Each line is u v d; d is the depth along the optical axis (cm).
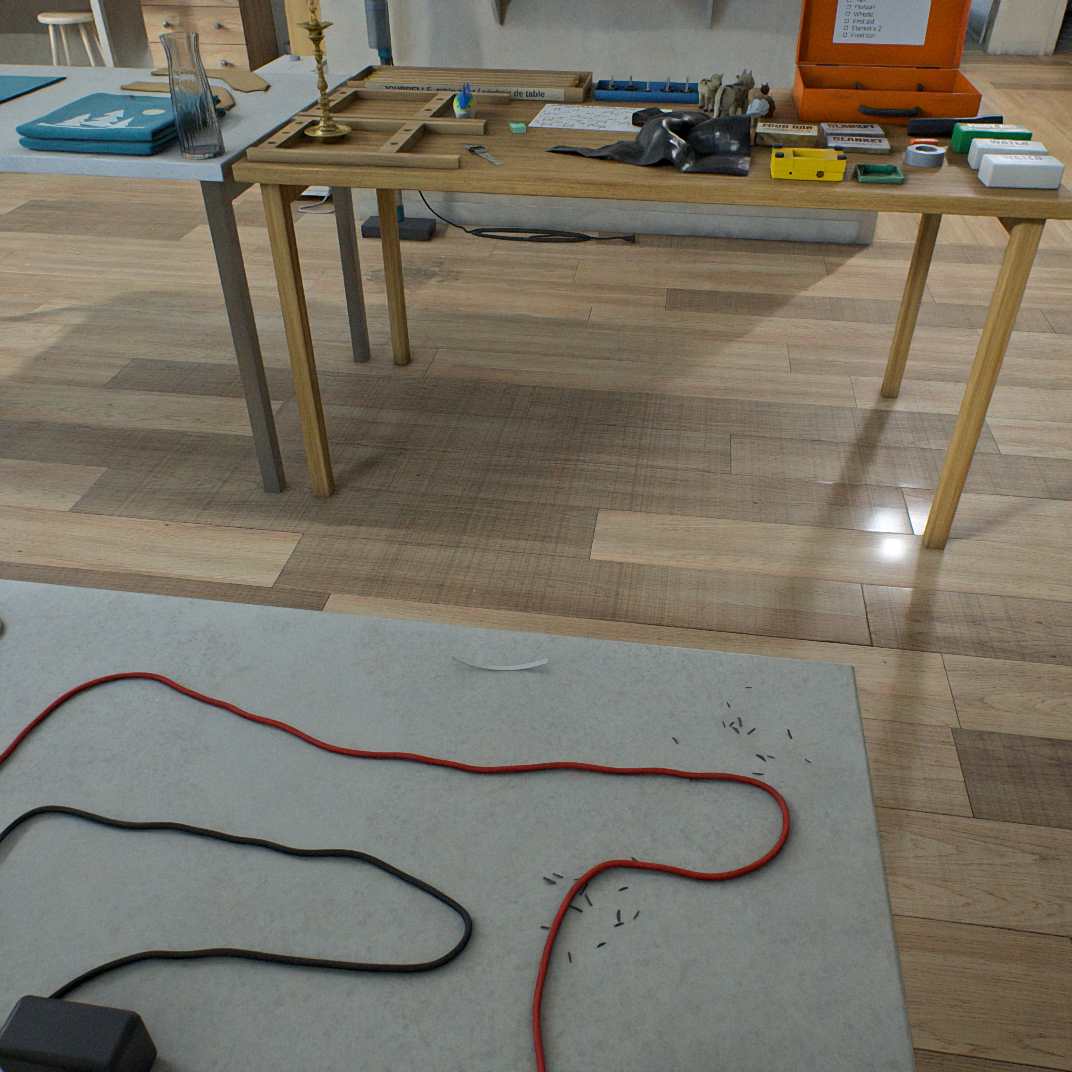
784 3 317.3
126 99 203.9
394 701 68.1
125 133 179.3
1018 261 169.4
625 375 273.3
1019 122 505.9
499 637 73.5
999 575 200.2
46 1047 44.7
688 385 268.4
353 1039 49.1
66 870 57.1
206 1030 49.5
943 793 155.1
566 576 200.1
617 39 331.0
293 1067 48.0
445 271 337.4
